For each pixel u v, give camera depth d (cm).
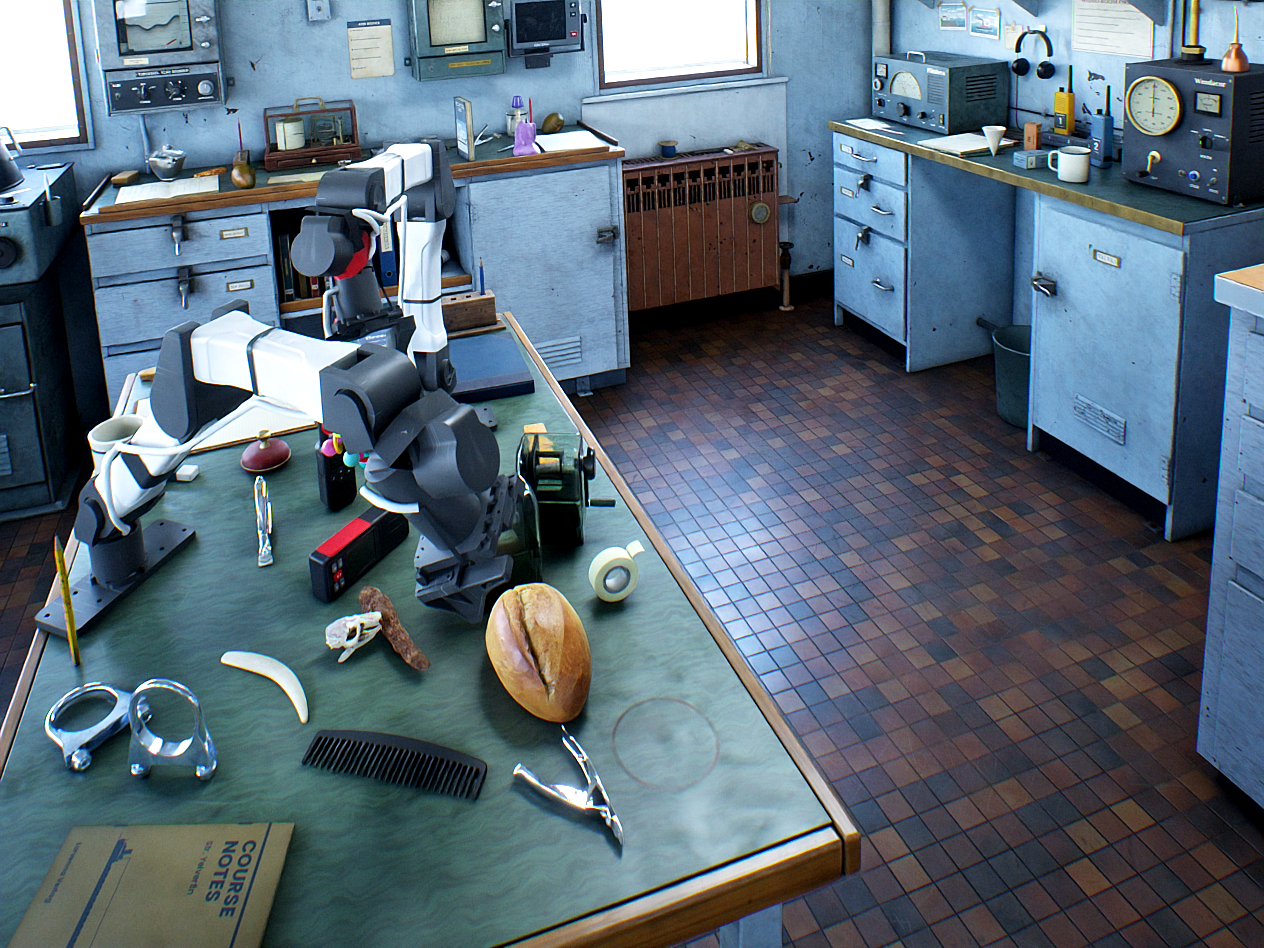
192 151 317.0
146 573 108.8
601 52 356.4
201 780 80.9
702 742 82.3
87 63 303.9
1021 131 317.8
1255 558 146.8
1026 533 233.1
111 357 271.1
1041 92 312.8
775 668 194.9
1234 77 217.3
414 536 115.0
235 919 67.9
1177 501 224.1
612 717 85.7
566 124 356.2
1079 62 296.1
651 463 277.2
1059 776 164.4
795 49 382.1
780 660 197.1
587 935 66.1
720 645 94.0
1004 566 221.5
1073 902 142.2
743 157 363.8
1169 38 261.8
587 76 356.5
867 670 192.6
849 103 393.1
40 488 267.7
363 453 107.5
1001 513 241.9
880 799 162.7
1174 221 214.9
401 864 72.3
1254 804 154.5
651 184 353.4
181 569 110.6
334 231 105.5
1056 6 303.2
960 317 327.2
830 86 389.2
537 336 310.1
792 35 380.9
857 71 392.4
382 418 78.4
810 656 197.6
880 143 324.2
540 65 349.7
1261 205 222.2
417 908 68.7
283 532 117.1
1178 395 220.2
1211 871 145.0
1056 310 254.0
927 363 325.2
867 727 178.3
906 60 336.6
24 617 222.3
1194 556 219.6
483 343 166.4
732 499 256.5
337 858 73.0
